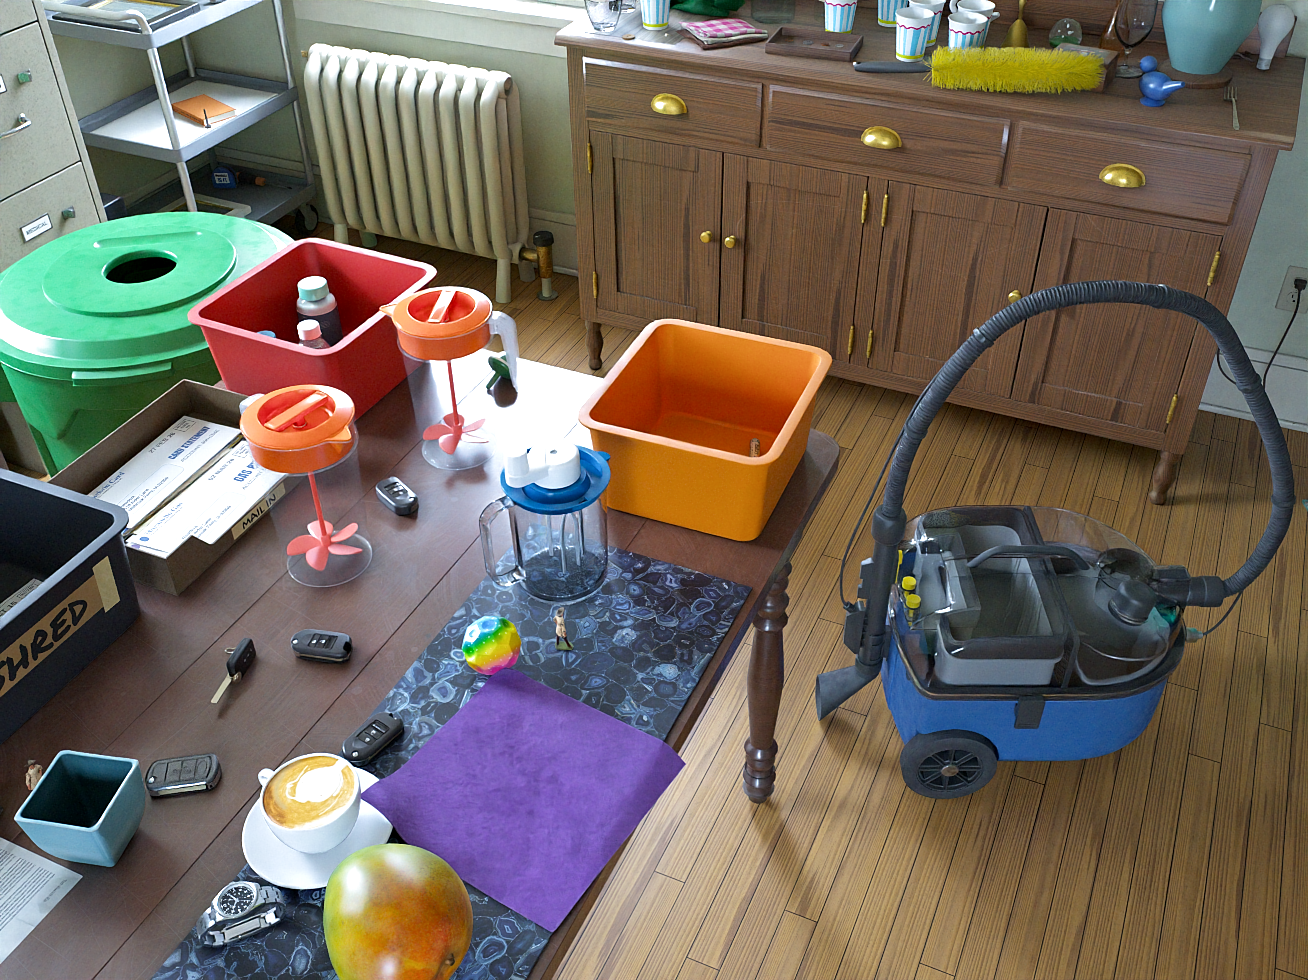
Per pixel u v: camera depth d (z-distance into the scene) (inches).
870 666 90.15
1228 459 119.08
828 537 110.85
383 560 63.75
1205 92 98.02
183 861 49.57
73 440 88.34
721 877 83.36
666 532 65.19
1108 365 107.94
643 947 79.36
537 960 45.95
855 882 82.91
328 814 47.79
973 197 104.21
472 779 52.28
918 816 87.03
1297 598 103.83
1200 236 98.17
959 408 126.48
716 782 89.61
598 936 80.02
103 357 82.84
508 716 55.00
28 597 53.19
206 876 49.01
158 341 83.45
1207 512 112.86
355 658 58.28
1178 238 98.99
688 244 119.07
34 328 84.19
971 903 81.54
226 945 46.43
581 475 58.51
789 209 112.40
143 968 45.92
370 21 141.77
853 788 89.02
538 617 60.04
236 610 60.97
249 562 63.77
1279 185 111.60
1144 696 83.99
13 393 91.92
